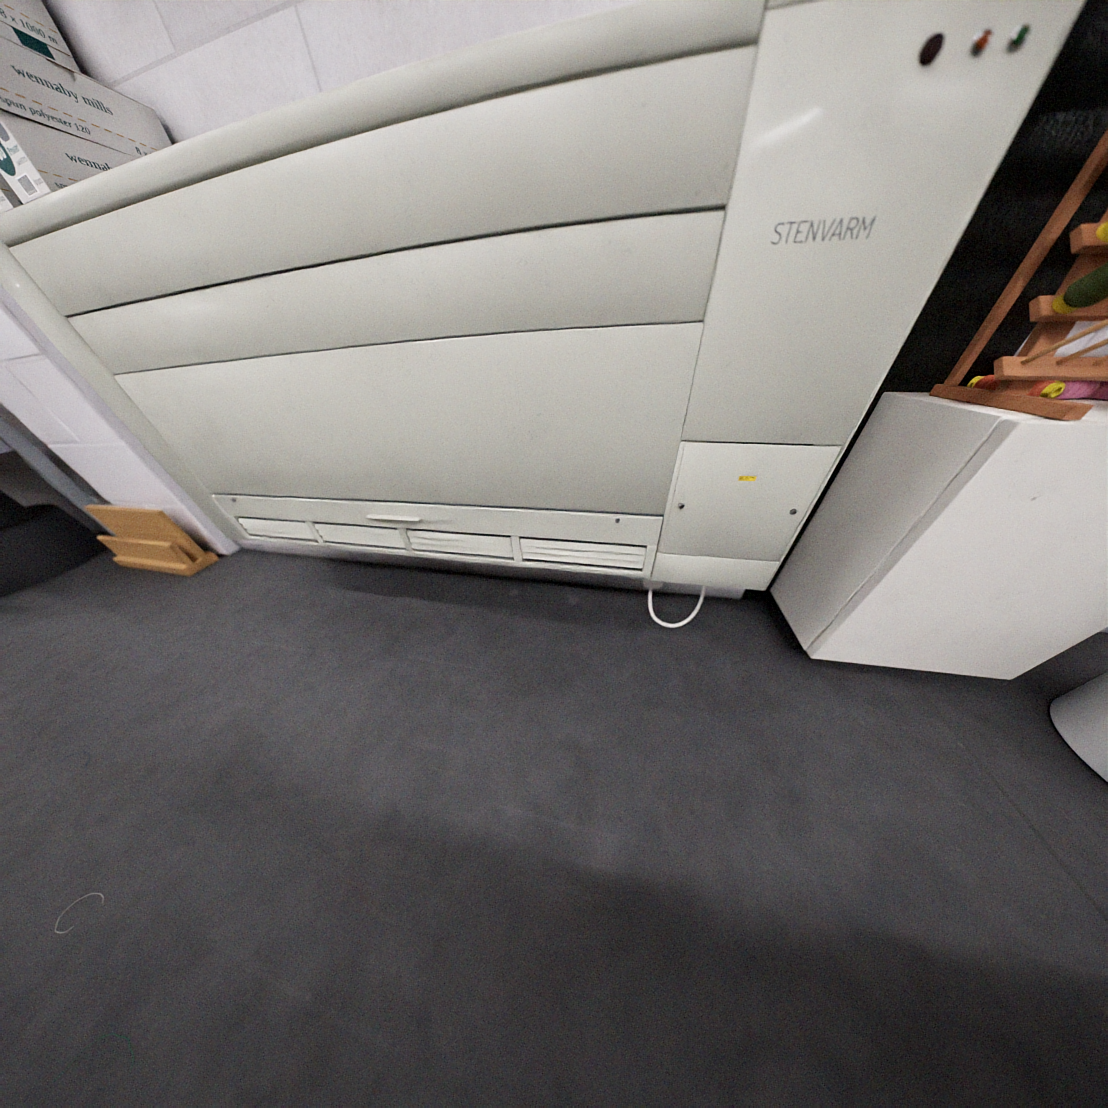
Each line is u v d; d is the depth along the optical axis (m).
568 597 0.787
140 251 0.332
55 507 1.035
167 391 0.456
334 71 0.333
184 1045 0.266
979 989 0.269
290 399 0.422
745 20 0.174
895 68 0.173
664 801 0.422
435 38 0.306
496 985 0.296
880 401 0.429
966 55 0.165
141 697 0.587
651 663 0.613
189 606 0.819
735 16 0.174
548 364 0.332
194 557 0.977
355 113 0.233
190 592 0.872
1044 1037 0.244
